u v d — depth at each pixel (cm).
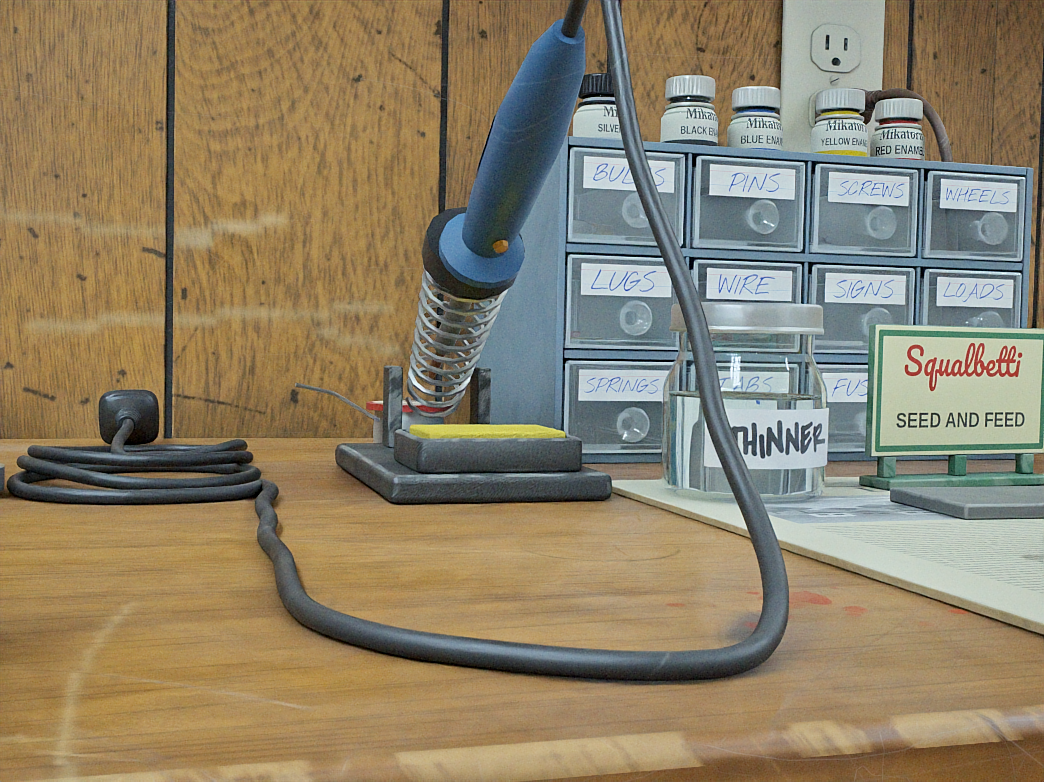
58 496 41.2
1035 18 83.1
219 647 23.0
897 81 80.4
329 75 70.2
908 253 62.1
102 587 28.0
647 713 19.4
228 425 69.6
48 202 66.3
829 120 65.9
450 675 21.4
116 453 47.4
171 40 67.9
